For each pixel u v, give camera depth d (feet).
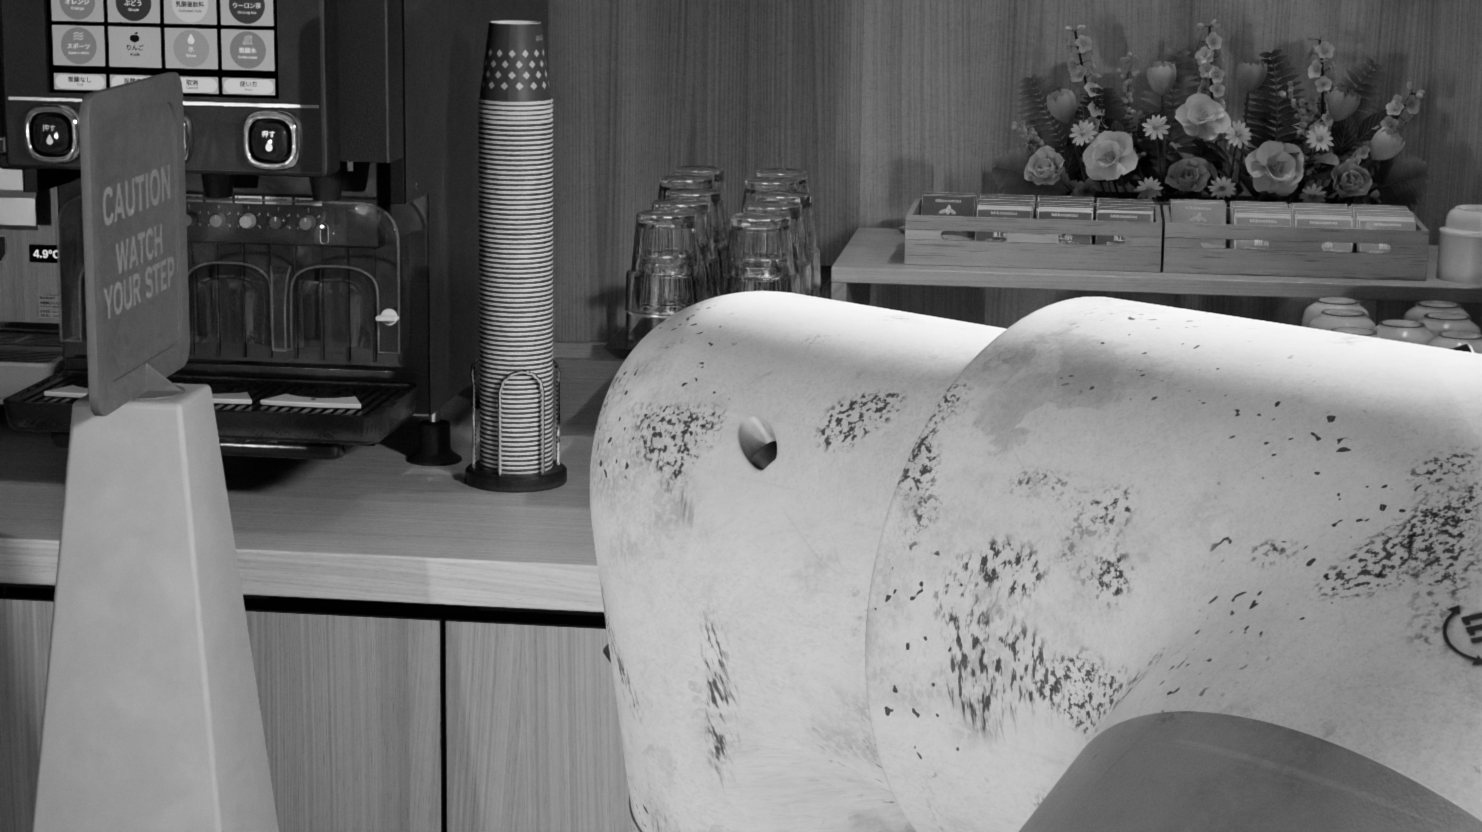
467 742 8.565
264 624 8.577
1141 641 1.595
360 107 8.549
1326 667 1.441
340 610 8.689
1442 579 1.464
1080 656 1.631
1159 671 1.541
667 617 1.939
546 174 9.123
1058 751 1.654
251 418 8.674
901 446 1.811
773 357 1.940
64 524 7.358
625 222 11.556
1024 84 10.955
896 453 1.810
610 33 11.407
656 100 11.437
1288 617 1.488
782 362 1.931
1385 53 11.008
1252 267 10.060
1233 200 10.953
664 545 1.927
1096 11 11.126
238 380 9.212
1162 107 10.789
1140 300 11.332
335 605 8.688
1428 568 1.473
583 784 8.541
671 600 1.931
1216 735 1.434
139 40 8.354
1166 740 1.455
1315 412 1.613
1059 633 1.643
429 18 9.001
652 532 1.937
